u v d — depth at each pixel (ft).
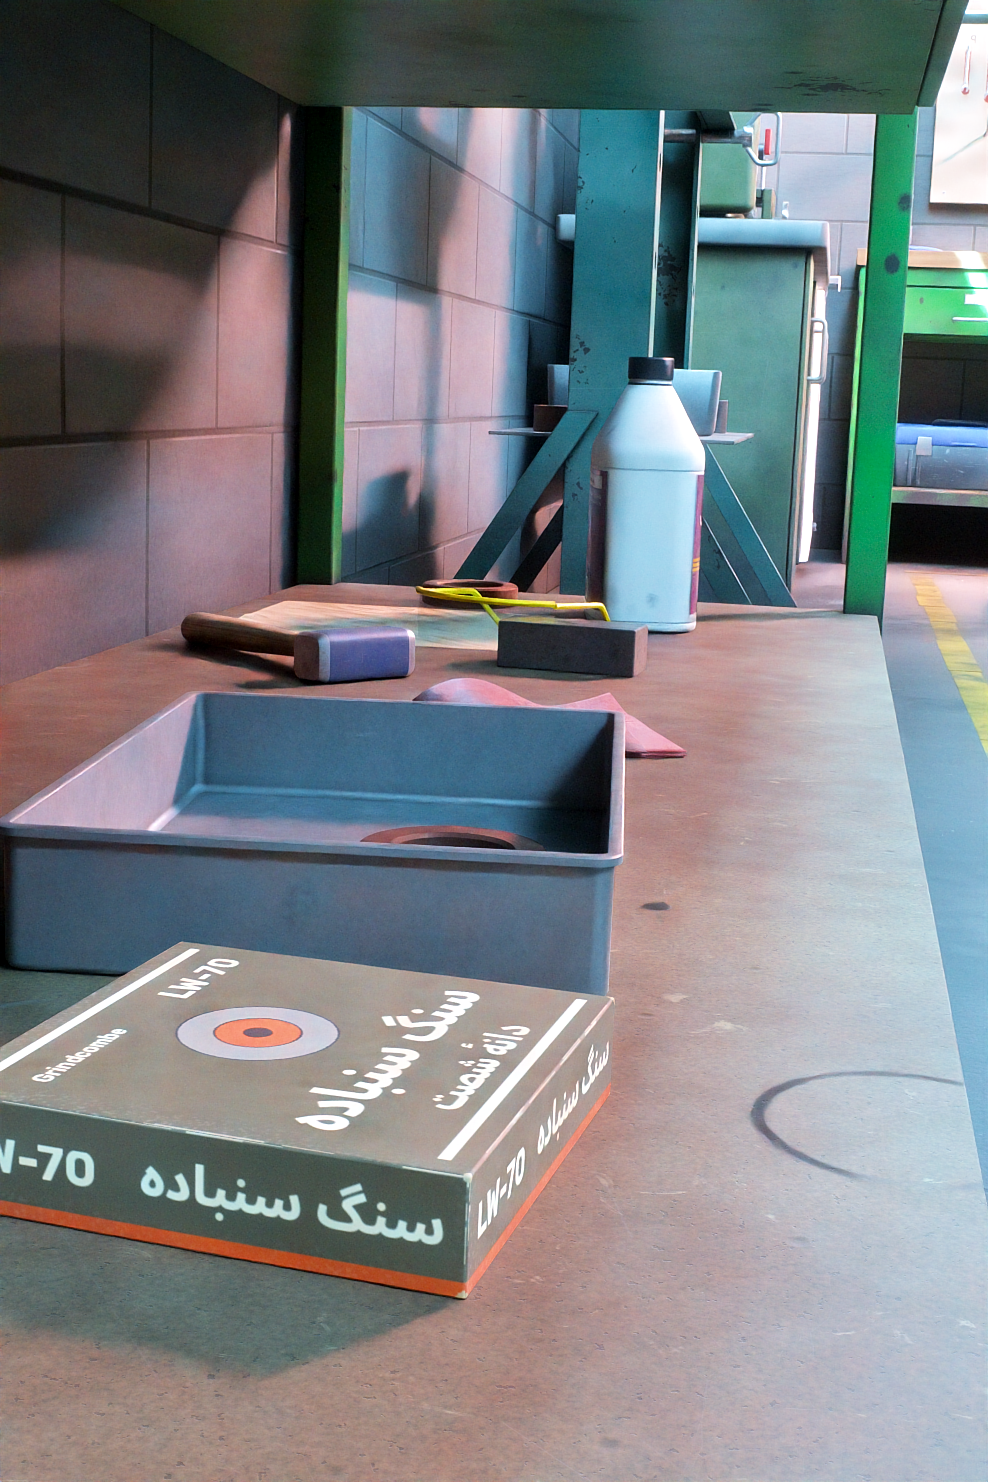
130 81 5.399
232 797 3.496
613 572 6.210
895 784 3.911
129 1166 1.700
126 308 5.500
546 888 2.400
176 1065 1.834
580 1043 1.952
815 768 4.050
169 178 5.769
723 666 5.536
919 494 17.686
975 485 18.153
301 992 2.069
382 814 3.404
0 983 2.423
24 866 2.443
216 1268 1.667
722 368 12.043
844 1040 2.328
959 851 6.499
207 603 6.418
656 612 6.224
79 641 5.328
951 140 18.587
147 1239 1.707
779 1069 2.218
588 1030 1.986
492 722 3.490
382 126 8.333
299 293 7.244
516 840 2.962
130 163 5.447
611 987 2.504
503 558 12.250
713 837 3.379
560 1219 1.793
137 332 5.600
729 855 3.251
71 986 2.423
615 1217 1.802
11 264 4.714
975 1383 1.514
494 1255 1.700
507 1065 1.869
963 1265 1.724
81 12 5.020
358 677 4.977
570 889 2.398
